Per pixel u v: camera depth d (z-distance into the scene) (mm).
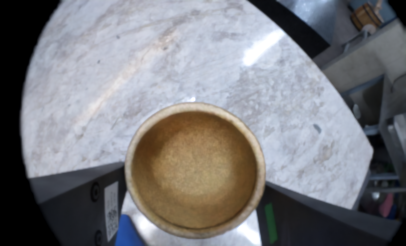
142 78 239
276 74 302
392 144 676
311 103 314
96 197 51
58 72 196
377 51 804
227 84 272
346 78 1176
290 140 285
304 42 987
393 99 669
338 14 1839
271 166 267
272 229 80
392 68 779
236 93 274
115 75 228
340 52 1585
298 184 275
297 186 274
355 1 1849
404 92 595
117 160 209
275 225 78
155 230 204
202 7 291
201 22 283
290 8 844
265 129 276
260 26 318
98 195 54
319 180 289
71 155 188
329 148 308
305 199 70
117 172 77
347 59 1052
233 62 283
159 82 245
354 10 2016
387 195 1111
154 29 257
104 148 206
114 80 226
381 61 825
